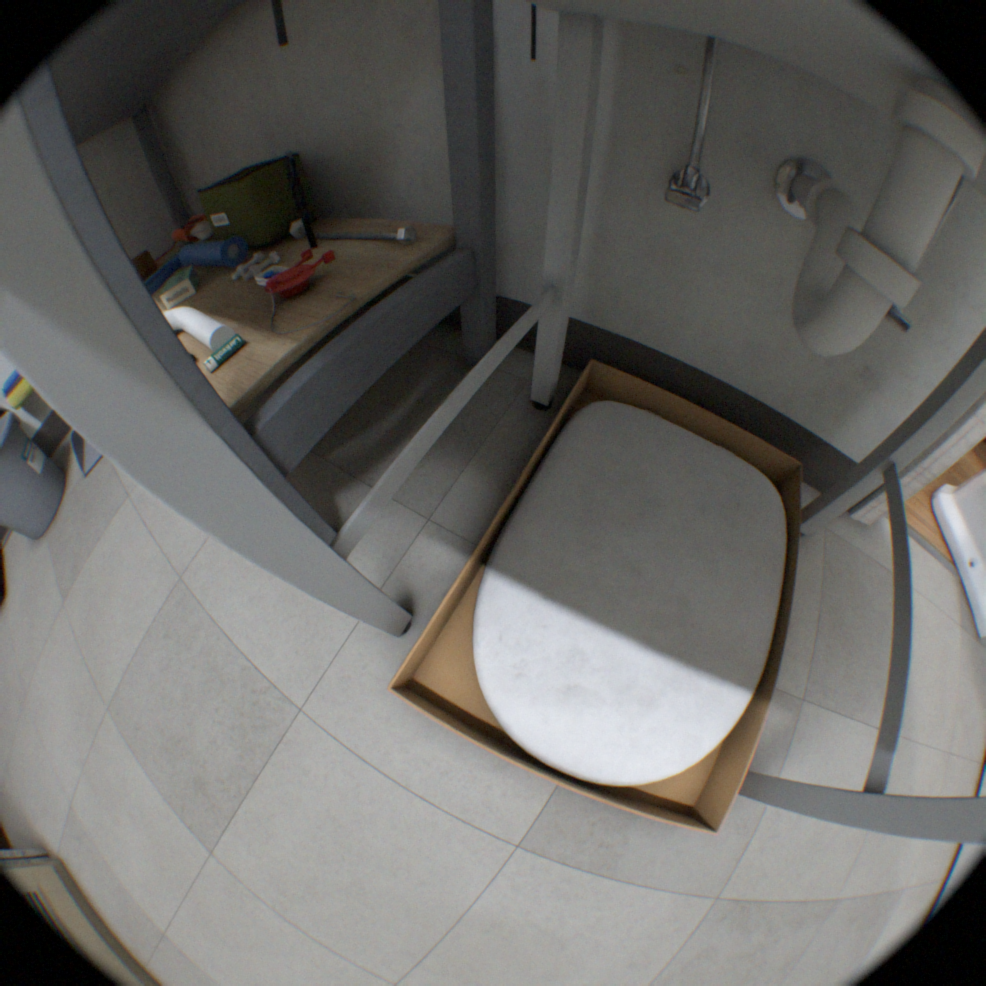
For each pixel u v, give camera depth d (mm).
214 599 413
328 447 541
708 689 300
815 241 149
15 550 423
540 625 348
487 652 337
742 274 330
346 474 514
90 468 546
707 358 459
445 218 486
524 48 208
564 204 284
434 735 340
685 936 162
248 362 291
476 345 576
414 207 489
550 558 383
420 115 334
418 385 603
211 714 330
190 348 321
